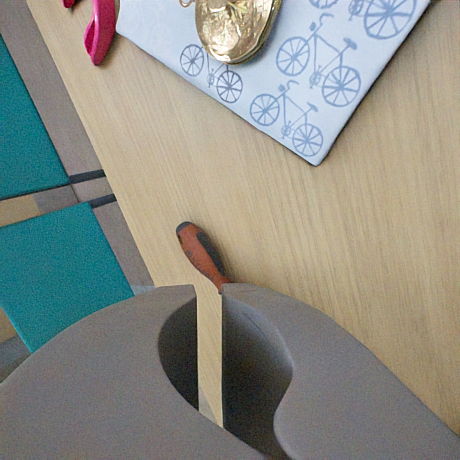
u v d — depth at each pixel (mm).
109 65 220
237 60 138
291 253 197
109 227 1753
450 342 161
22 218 1546
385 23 107
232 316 81
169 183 238
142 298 82
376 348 190
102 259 557
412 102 126
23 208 1556
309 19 124
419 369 179
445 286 150
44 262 488
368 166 147
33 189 510
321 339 52
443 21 111
